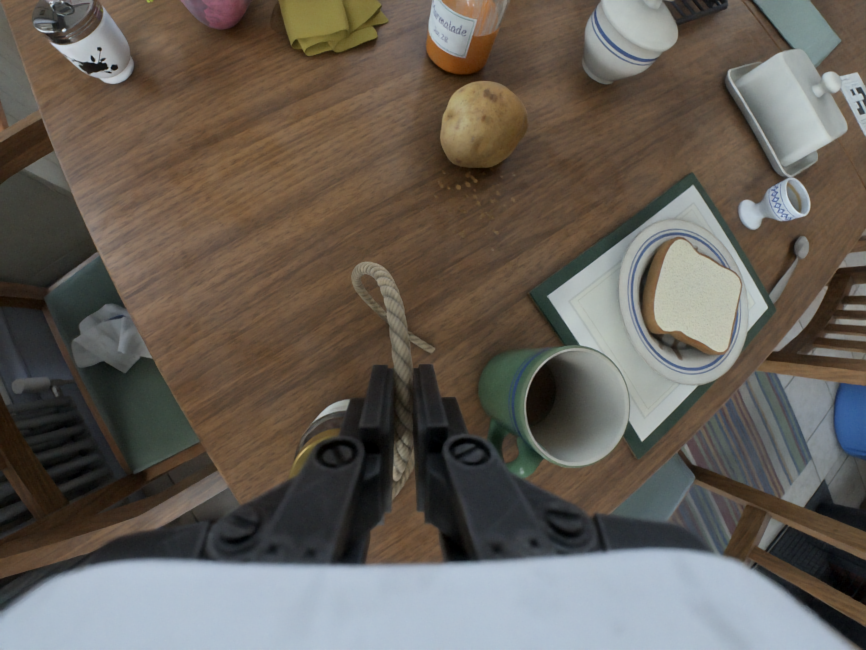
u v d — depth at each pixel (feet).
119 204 0.870
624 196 1.064
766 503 1.599
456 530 0.207
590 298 0.985
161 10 0.953
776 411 3.874
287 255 0.911
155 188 0.888
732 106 1.198
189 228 0.887
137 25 0.938
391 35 1.034
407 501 0.872
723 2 1.233
